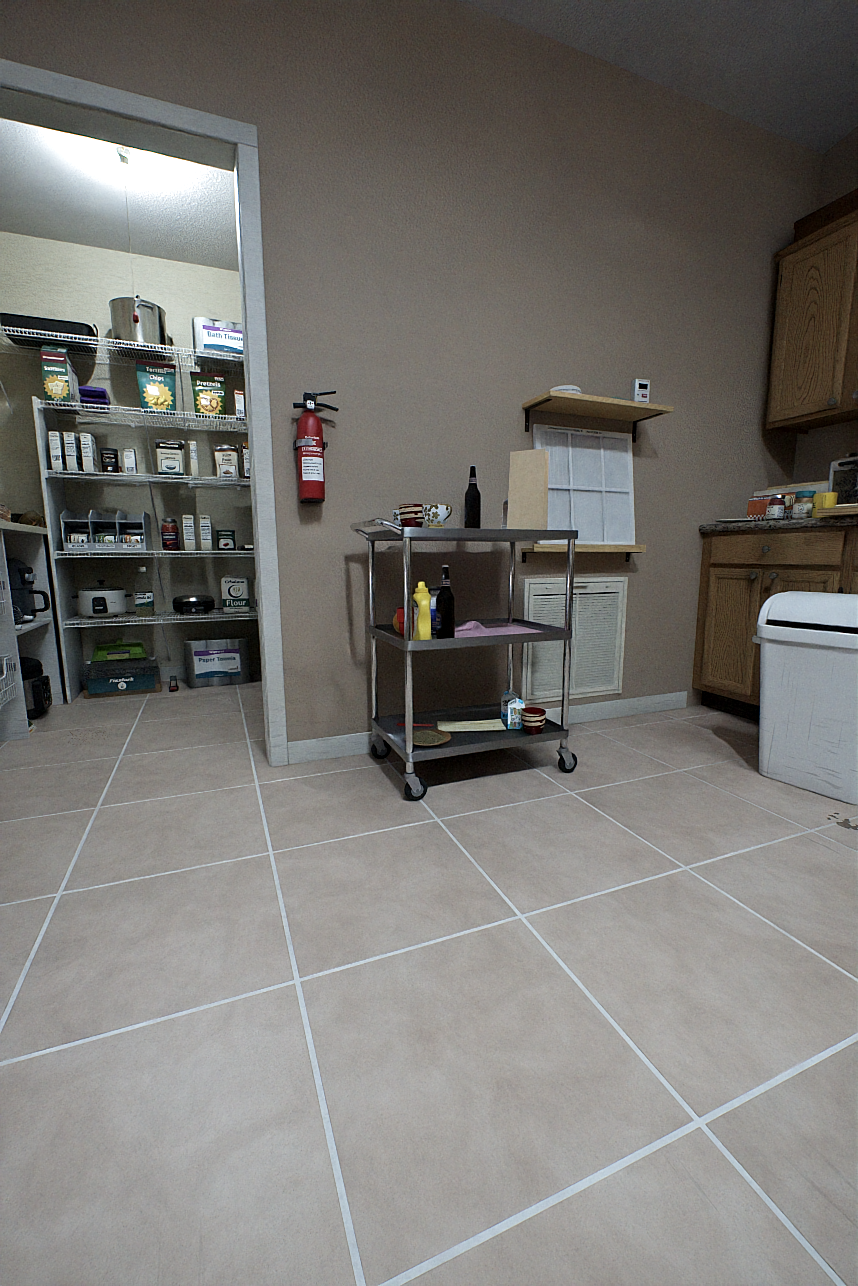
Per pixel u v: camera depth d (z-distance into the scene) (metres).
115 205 2.586
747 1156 0.696
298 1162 0.693
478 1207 0.644
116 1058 0.838
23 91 1.465
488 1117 0.749
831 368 2.323
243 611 3.158
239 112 1.664
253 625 3.560
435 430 2.059
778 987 0.973
